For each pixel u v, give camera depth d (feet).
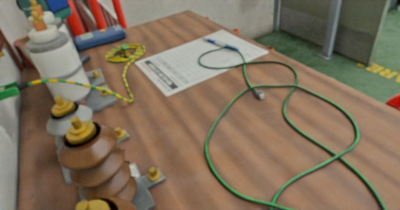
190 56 2.372
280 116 1.592
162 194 1.254
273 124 1.544
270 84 1.872
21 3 2.097
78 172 1.031
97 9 3.104
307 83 1.828
